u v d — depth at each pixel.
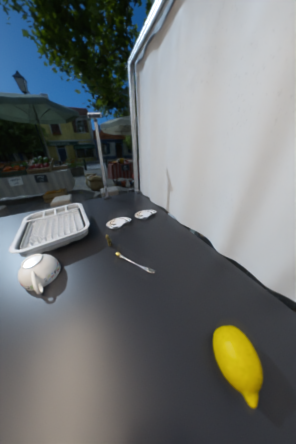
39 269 0.320
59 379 0.178
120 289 0.337
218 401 0.160
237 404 0.156
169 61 0.442
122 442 0.131
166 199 0.768
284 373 0.179
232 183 0.362
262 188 0.296
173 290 0.335
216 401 0.160
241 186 0.334
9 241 0.502
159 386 0.176
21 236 0.447
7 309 0.267
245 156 0.304
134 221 0.675
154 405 0.158
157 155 0.722
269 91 0.224
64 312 0.273
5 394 0.159
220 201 0.431
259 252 0.337
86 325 0.253
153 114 0.638
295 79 0.192
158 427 0.141
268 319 0.254
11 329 0.233
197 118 0.410
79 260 0.426
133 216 0.725
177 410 0.154
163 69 0.487
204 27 0.296
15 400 0.155
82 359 0.202
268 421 0.141
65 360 0.199
